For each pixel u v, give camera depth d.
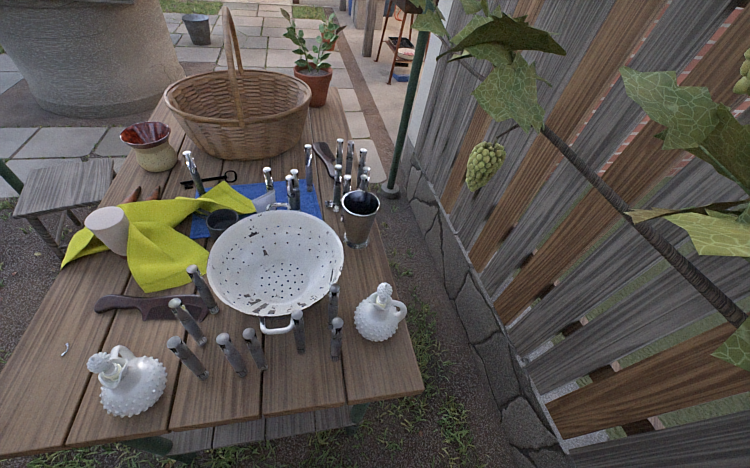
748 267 0.477
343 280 0.633
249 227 0.610
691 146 0.309
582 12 0.719
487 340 1.190
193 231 0.687
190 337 0.530
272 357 0.518
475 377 1.246
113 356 0.409
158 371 0.448
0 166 1.457
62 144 2.087
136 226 0.647
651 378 0.624
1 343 1.198
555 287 0.850
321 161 0.913
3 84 2.588
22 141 2.077
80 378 0.474
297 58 3.518
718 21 0.497
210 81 0.938
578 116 0.747
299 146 0.959
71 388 0.464
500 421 1.141
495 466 1.050
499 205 1.067
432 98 1.531
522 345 0.998
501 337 1.101
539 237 0.898
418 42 1.336
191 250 0.649
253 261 0.616
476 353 1.275
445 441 1.077
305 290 0.591
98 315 0.544
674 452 0.592
